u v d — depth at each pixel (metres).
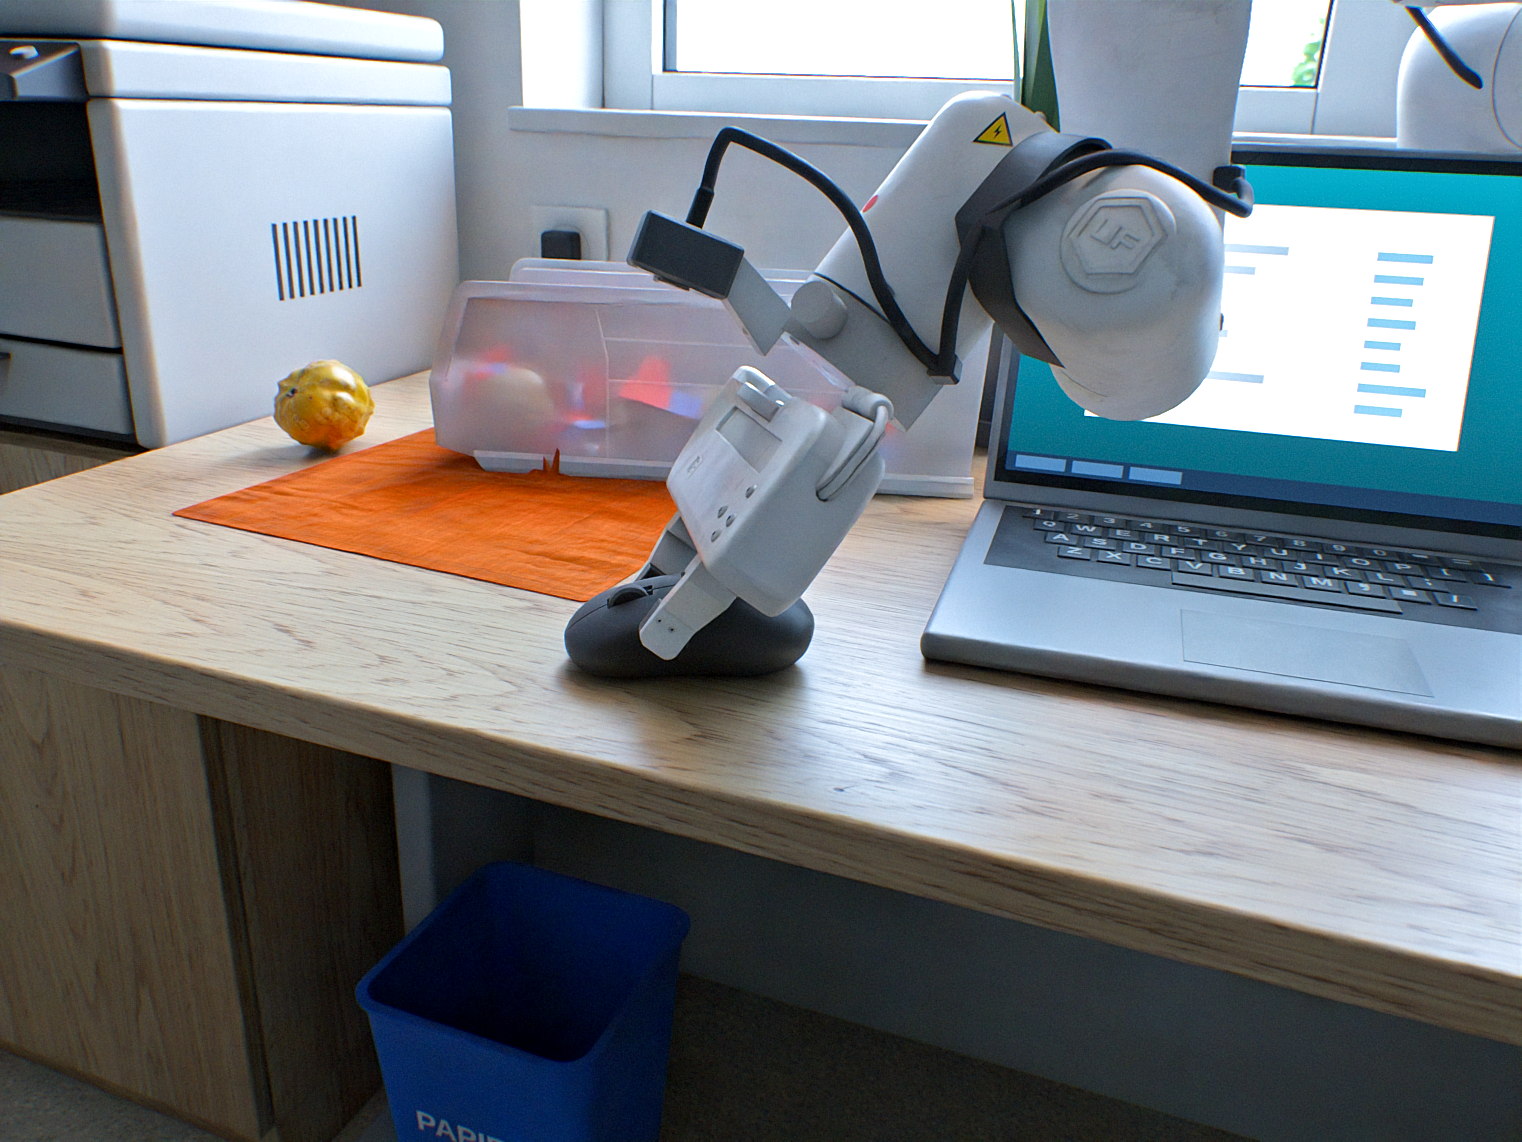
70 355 0.878
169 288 0.861
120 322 0.854
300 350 0.995
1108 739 0.493
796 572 0.440
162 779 0.978
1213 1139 1.238
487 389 0.801
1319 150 0.692
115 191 0.817
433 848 1.111
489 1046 0.916
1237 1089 1.229
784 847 0.443
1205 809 0.445
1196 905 0.392
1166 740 0.494
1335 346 0.692
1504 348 0.669
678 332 0.778
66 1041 1.154
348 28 0.989
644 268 0.484
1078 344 0.460
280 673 0.522
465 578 0.634
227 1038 1.059
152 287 0.847
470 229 1.228
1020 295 0.468
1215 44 0.513
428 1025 0.935
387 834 1.202
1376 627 0.573
